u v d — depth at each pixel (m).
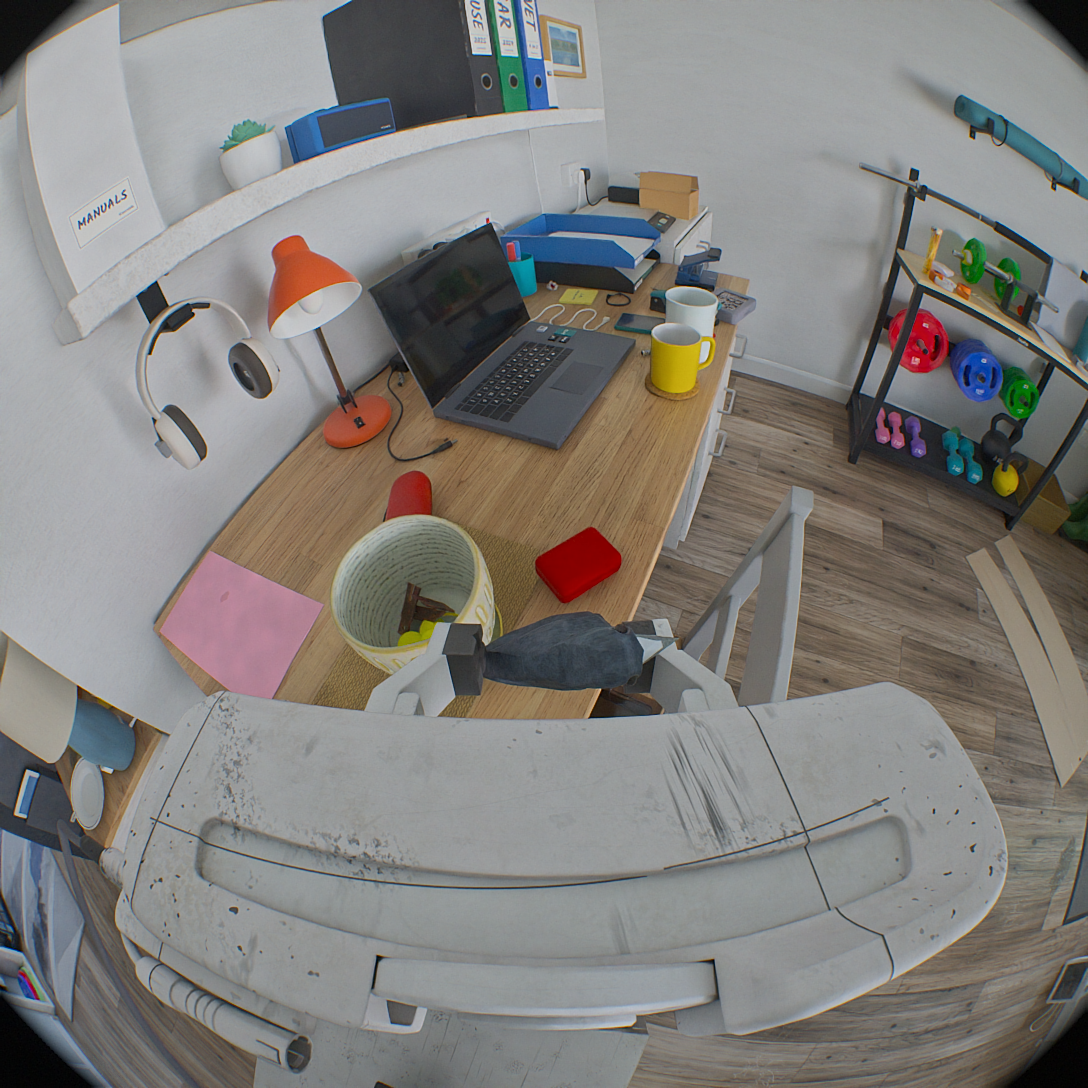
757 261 1.528
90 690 0.419
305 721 0.090
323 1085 0.135
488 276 0.751
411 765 0.082
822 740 0.081
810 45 0.657
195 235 0.254
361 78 0.421
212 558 0.594
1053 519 1.156
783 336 1.736
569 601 0.495
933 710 0.079
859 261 1.284
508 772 0.082
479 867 0.063
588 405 0.698
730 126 1.110
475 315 0.747
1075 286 0.560
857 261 1.289
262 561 0.581
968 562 1.224
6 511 0.258
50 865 0.598
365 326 0.804
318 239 0.611
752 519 1.453
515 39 0.412
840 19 0.483
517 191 1.049
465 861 0.064
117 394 0.397
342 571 0.399
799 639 1.179
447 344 0.710
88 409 0.358
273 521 0.628
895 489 1.471
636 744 0.087
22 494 0.282
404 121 0.489
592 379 0.727
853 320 1.492
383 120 0.434
